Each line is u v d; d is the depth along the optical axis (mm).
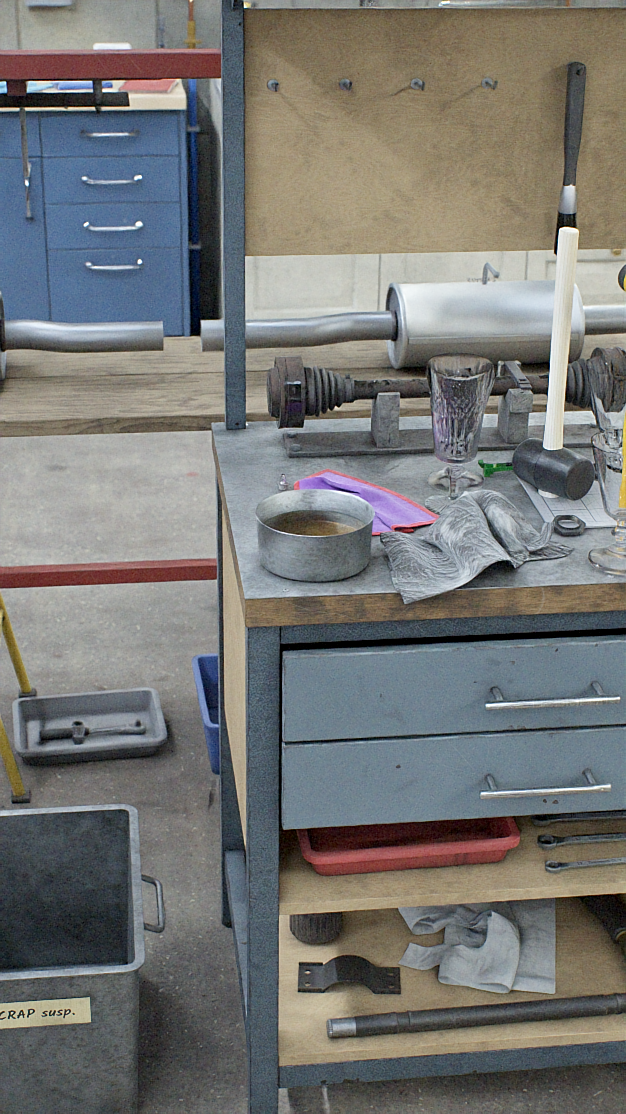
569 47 2351
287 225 2407
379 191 2403
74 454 4874
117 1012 2347
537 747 2144
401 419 2564
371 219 2418
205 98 5676
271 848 2183
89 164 5165
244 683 2232
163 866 3038
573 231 2135
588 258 5471
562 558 2113
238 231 2392
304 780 2122
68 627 3885
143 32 5564
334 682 2069
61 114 5093
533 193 2431
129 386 3056
